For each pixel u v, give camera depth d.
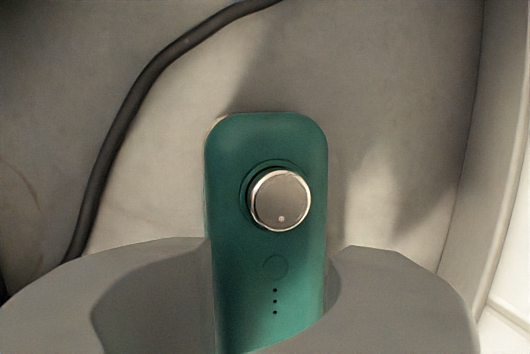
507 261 0.152
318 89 0.159
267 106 0.156
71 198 0.146
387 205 0.176
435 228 0.185
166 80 0.146
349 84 0.162
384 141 0.170
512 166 0.149
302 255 0.140
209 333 0.121
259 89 0.154
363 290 0.069
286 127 0.133
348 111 0.164
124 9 0.137
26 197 0.142
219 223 0.134
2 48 0.129
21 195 0.141
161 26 0.142
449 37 0.168
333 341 0.052
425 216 0.182
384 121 0.168
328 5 0.154
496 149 0.159
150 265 0.084
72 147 0.143
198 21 0.144
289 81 0.156
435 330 0.053
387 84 0.166
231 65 0.150
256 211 0.125
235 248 0.135
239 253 0.135
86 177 0.146
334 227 0.172
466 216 0.174
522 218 0.148
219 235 0.135
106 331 0.064
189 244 0.108
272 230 0.127
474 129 0.174
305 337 0.053
